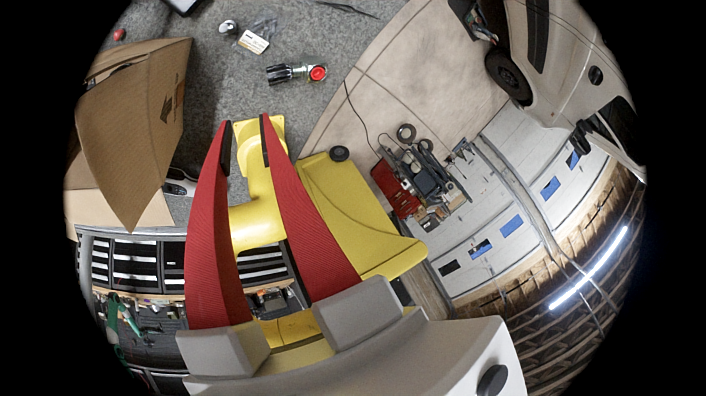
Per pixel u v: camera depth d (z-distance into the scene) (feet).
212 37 0.463
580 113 1.269
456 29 3.041
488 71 4.841
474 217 10.568
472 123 8.599
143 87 0.174
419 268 12.583
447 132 8.083
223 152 0.166
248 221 0.721
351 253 3.672
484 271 9.426
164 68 0.258
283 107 1.164
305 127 1.426
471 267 10.237
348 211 4.306
